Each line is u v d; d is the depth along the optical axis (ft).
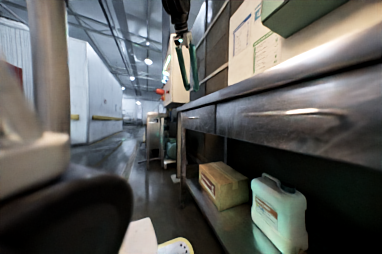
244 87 0.936
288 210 1.381
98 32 15.033
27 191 0.280
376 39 0.428
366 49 0.443
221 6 4.525
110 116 15.976
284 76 0.672
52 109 0.816
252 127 0.937
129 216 0.481
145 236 1.011
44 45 0.794
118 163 5.849
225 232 1.665
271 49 2.578
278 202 1.445
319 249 1.526
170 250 1.278
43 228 0.266
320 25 1.906
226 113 1.239
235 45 3.598
